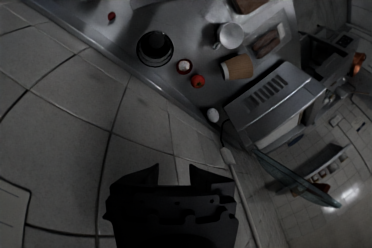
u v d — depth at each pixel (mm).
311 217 618
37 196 51
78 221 70
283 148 1223
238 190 421
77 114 140
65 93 135
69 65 160
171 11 280
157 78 415
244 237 252
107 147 159
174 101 434
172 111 405
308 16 818
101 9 222
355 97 630
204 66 444
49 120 99
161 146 257
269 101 440
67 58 161
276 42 363
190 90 518
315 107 354
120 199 55
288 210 842
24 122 68
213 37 362
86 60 206
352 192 390
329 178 670
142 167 186
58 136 102
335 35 903
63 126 114
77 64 178
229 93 570
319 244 374
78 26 197
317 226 513
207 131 571
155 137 260
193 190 68
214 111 584
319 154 864
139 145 211
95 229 78
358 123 556
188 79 476
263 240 320
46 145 84
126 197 60
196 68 445
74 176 97
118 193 63
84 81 178
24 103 73
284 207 891
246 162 932
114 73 267
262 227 396
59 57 144
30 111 78
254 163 1350
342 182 531
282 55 438
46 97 105
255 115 463
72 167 100
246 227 299
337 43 622
